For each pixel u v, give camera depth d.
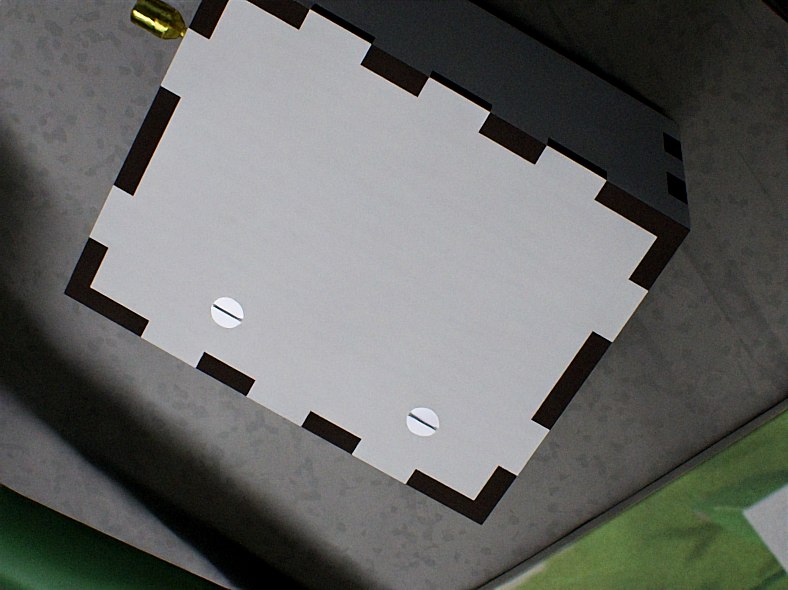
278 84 0.170
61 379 0.241
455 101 0.168
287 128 0.173
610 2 0.206
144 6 0.202
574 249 0.173
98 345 0.238
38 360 0.240
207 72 0.171
